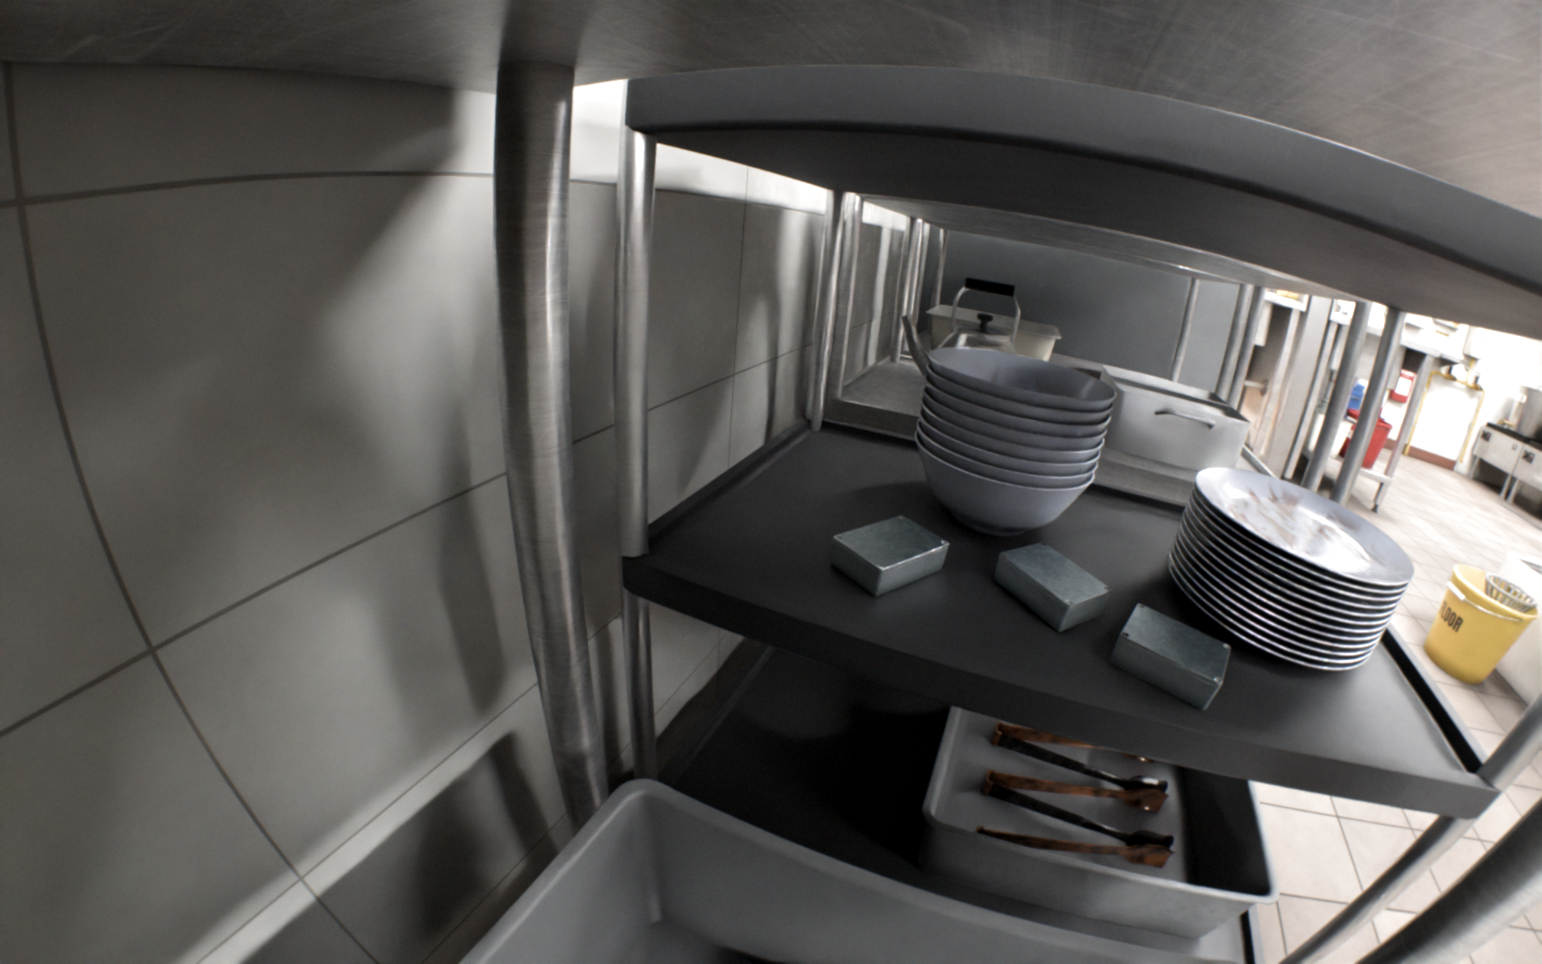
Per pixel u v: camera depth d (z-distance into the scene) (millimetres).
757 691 802
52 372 127
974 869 500
